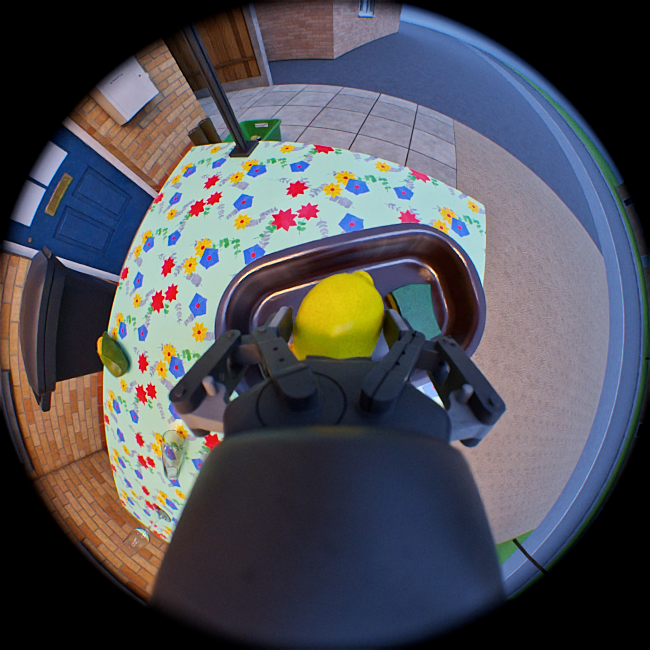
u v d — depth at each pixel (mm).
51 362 207
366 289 136
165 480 298
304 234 314
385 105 1128
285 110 1155
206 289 315
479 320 229
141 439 305
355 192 316
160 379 310
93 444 795
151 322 317
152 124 582
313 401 59
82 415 729
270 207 319
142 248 330
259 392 67
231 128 256
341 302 127
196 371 74
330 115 1130
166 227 329
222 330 240
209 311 313
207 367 77
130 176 773
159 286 321
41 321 165
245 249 316
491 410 51
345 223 313
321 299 133
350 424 55
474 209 307
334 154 323
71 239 534
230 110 210
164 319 316
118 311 324
